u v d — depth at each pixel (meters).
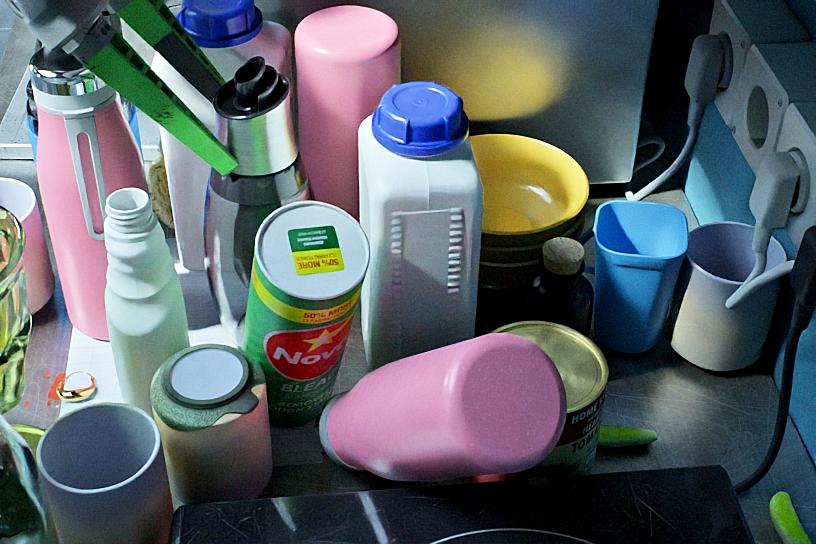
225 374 0.744
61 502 0.681
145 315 0.756
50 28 0.696
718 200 0.972
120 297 0.756
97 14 0.734
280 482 0.795
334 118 0.817
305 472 0.801
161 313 0.759
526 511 0.696
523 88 0.956
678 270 0.837
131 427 0.731
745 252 0.876
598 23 0.926
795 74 0.743
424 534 0.683
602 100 0.971
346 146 0.830
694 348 0.862
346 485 0.793
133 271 0.747
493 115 0.969
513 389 0.614
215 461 0.742
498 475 0.738
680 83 1.049
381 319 0.786
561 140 0.992
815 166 0.687
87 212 0.809
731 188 0.942
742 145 0.797
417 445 0.640
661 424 0.838
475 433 0.600
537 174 0.966
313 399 0.799
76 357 0.881
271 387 0.779
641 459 0.813
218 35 0.820
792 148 0.719
